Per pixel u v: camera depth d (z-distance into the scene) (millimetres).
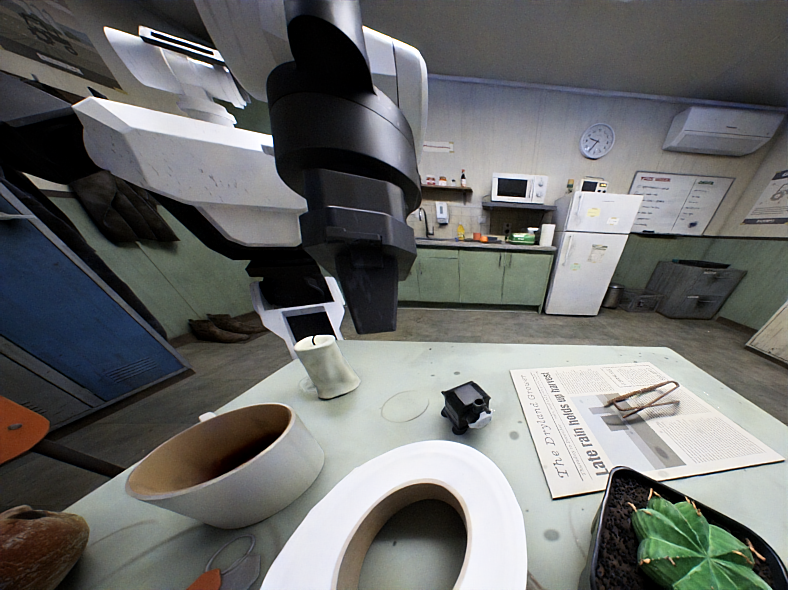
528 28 1237
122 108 307
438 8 1151
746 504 208
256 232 438
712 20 1138
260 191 405
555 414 296
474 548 139
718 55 1349
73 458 347
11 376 715
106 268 1066
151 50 309
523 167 2013
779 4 1046
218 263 1600
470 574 129
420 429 267
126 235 1140
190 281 1455
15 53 893
